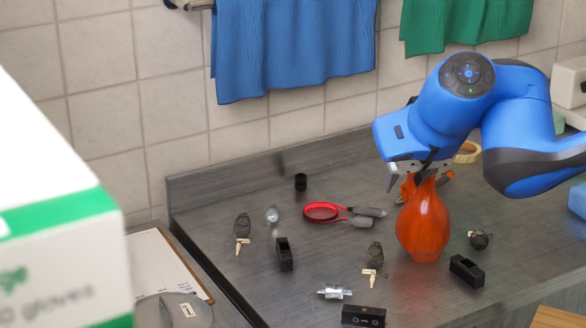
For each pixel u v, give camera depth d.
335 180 2.102
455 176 2.114
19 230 0.353
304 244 1.849
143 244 1.847
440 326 1.604
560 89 2.333
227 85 1.812
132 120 1.847
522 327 1.785
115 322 0.388
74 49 1.721
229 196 2.026
